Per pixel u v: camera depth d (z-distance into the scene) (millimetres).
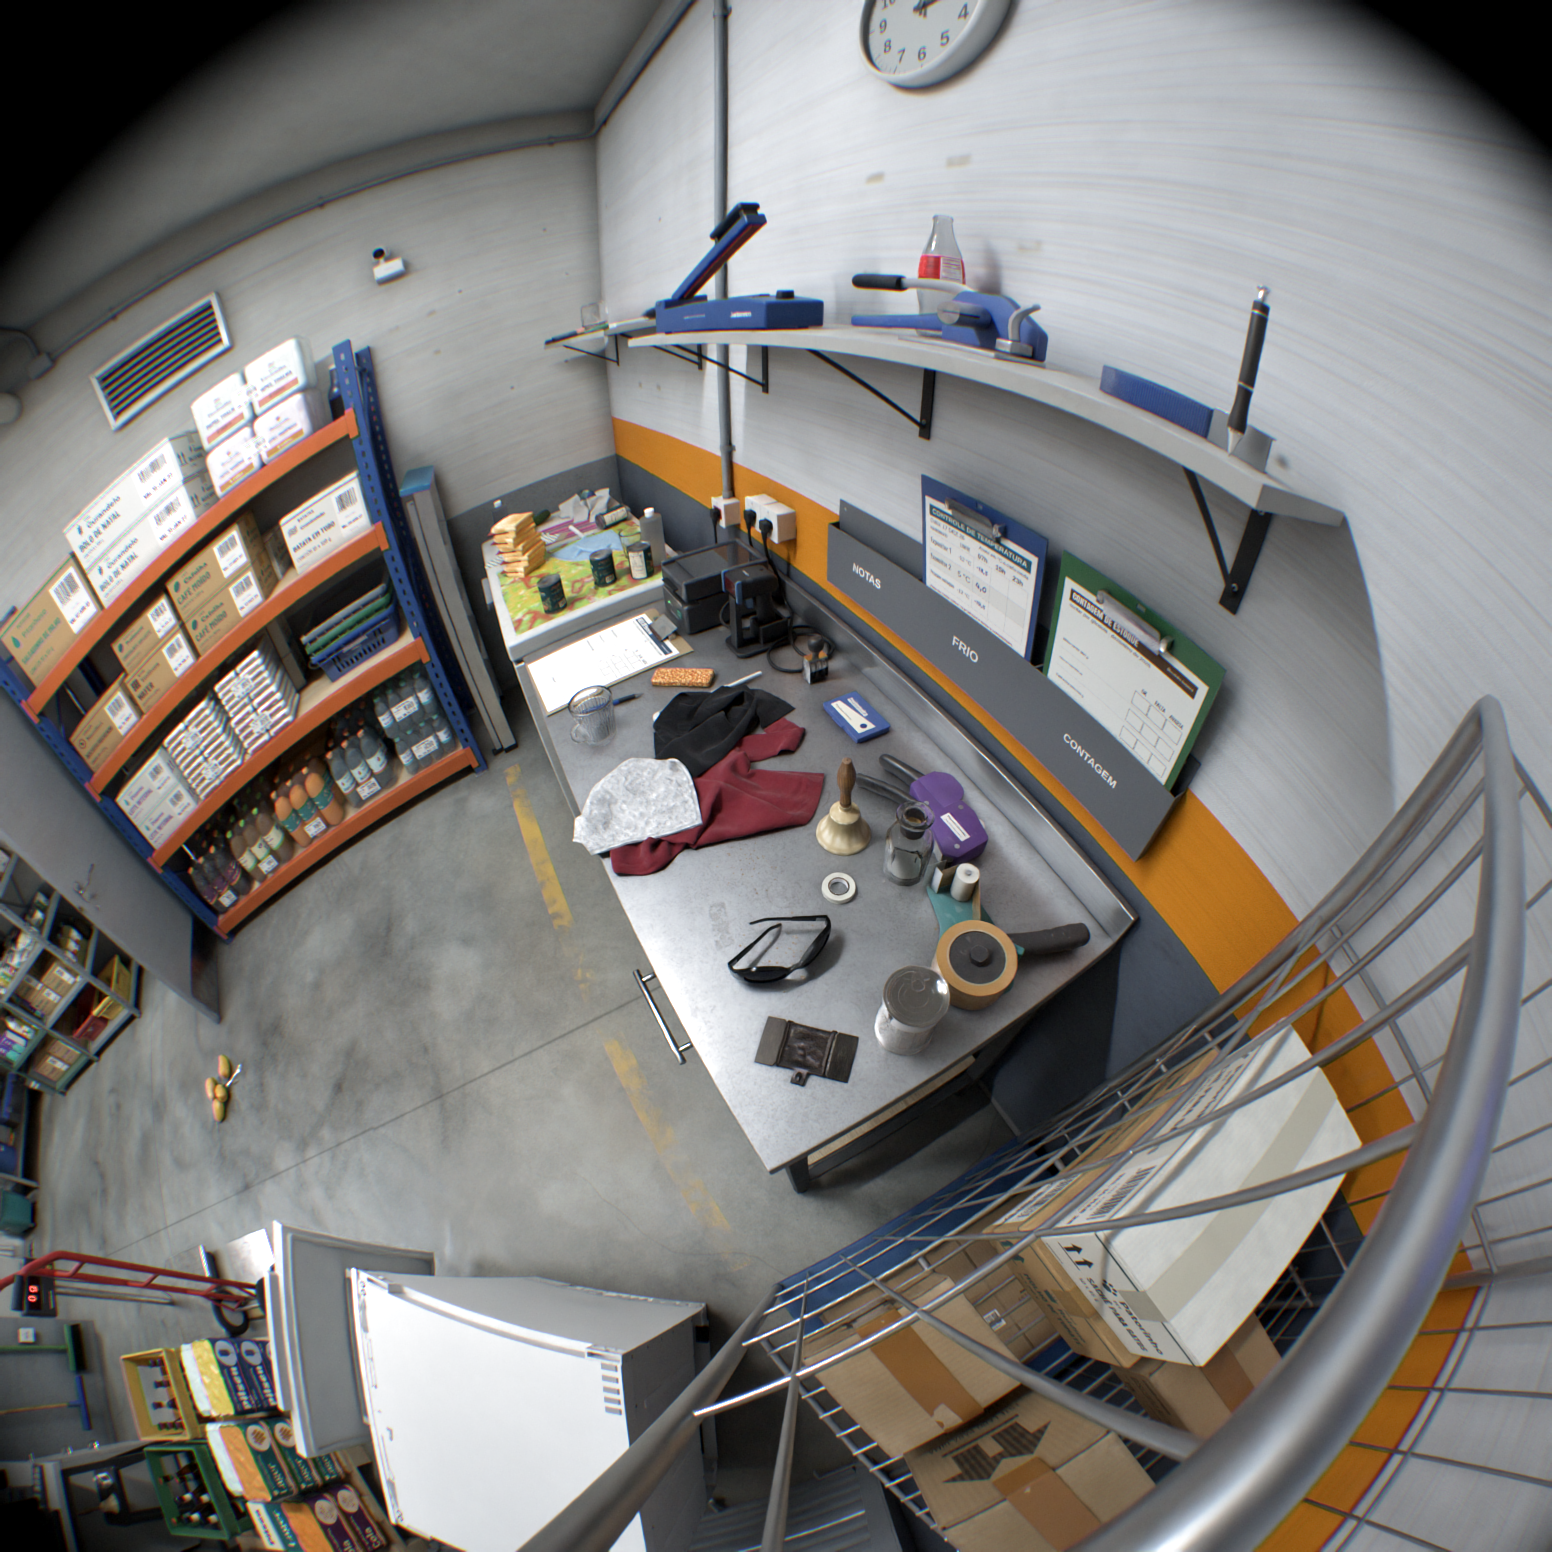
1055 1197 546
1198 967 723
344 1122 1412
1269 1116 420
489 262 789
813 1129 711
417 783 2057
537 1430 476
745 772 995
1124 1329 407
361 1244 839
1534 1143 174
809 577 1185
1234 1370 392
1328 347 152
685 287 551
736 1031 778
